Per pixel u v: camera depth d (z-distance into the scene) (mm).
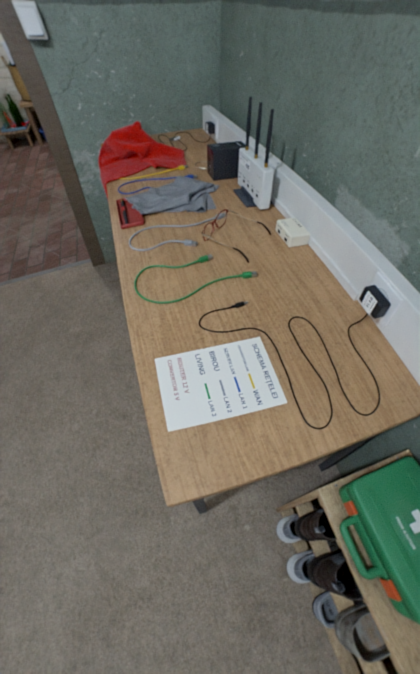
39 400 1338
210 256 733
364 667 611
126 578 930
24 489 1102
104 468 1160
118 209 895
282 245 774
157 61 1121
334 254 692
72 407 1318
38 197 2525
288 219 786
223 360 570
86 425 1268
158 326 622
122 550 982
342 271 681
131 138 1089
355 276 639
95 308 1668
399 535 500
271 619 857
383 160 572
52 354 1490
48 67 1046
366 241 612
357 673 747
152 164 1058
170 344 595
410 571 468
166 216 866
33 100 1103
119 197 951
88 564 953
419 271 569
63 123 1197
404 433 722
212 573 938
